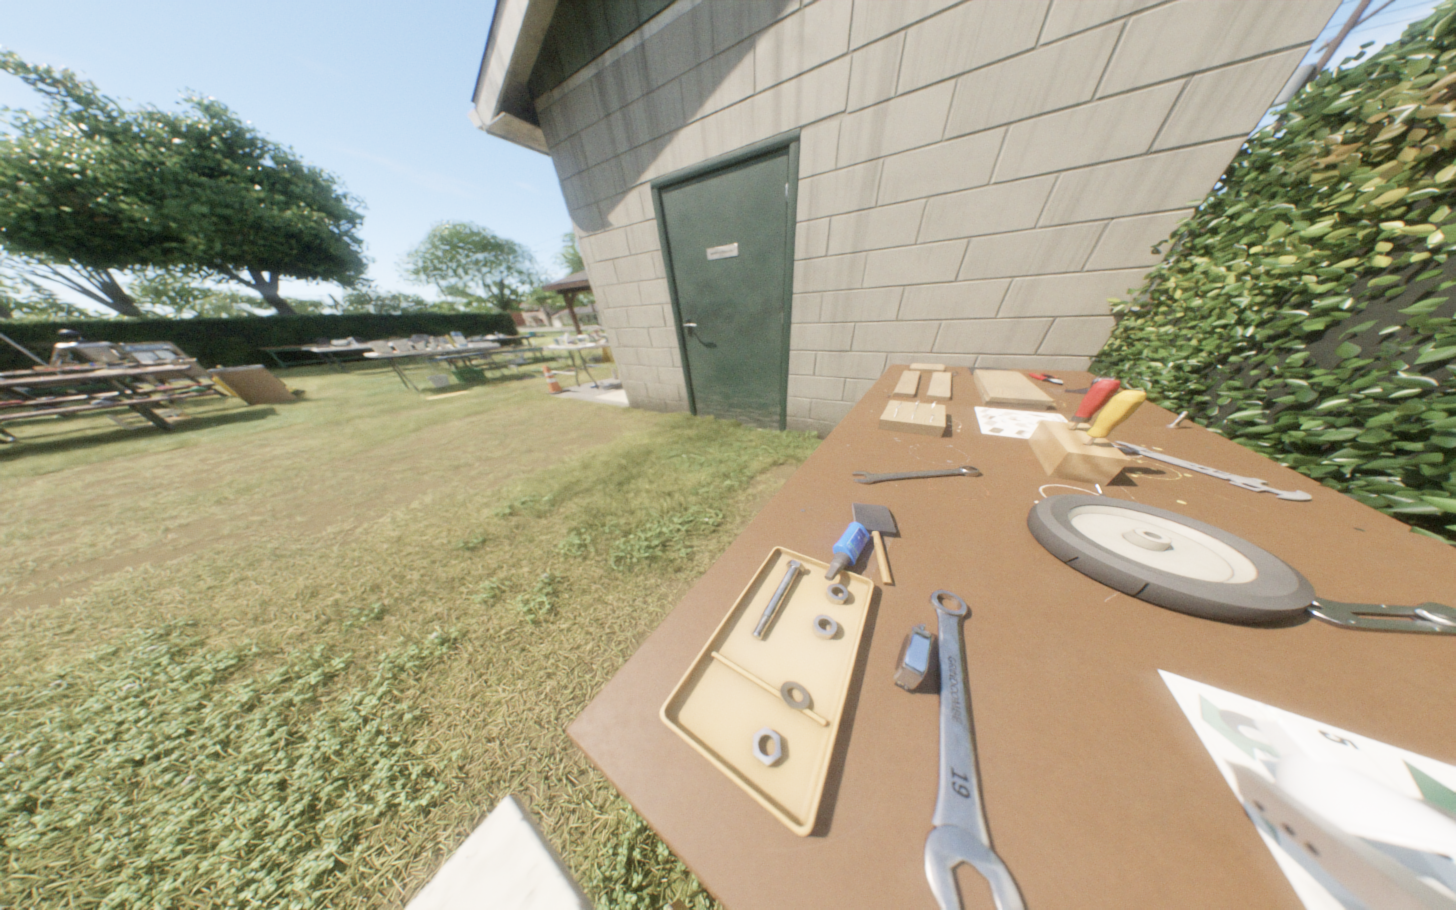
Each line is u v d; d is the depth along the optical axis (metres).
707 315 2.103
